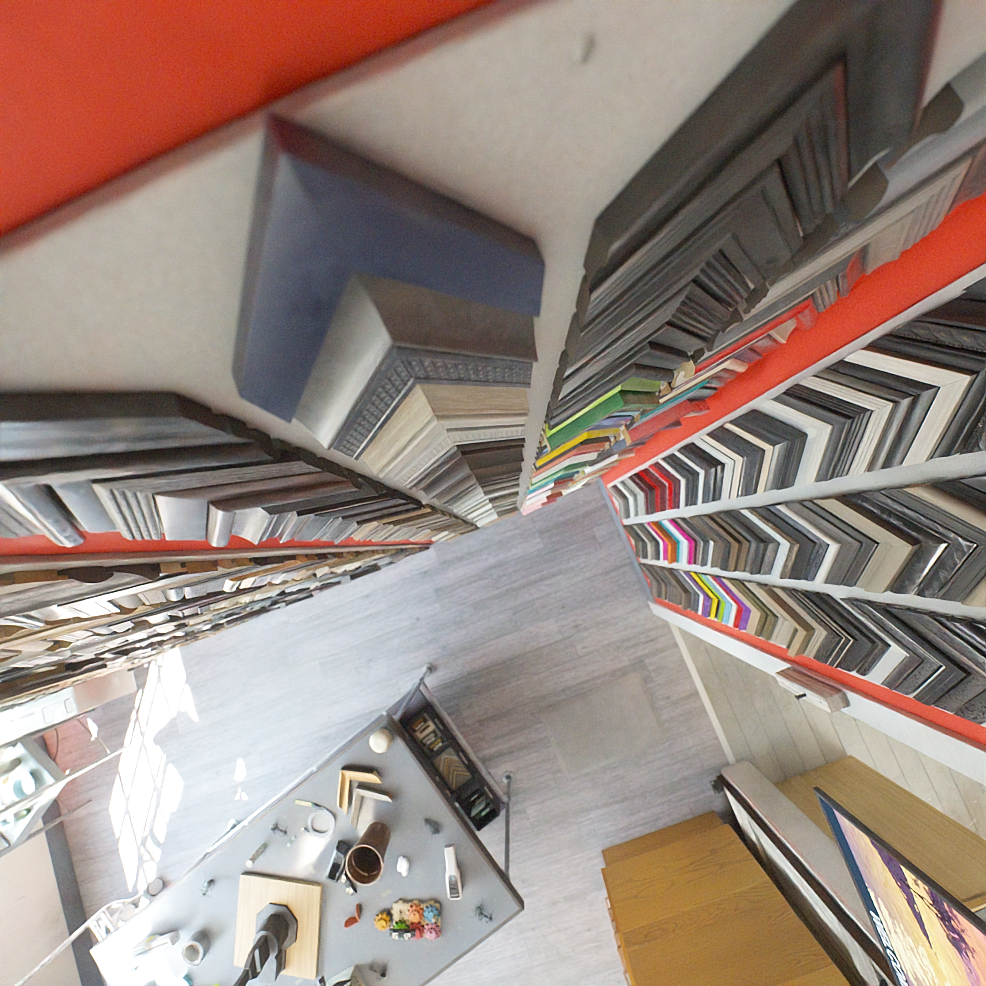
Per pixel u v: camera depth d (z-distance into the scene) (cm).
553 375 45.1
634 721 236.0
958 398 50.6
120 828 261.5
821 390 70.6
